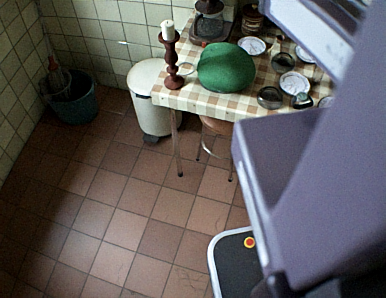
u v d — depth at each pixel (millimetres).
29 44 1784
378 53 145
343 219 217
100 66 2076
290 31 487
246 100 1188
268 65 1278
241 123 496
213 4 1181
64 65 2174
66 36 1902
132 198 1826
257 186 445
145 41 1774
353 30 378
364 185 184
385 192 161
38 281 1580
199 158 1924
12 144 1891
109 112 2132
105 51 1935
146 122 1896
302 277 320
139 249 1680
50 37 1945
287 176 449
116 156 1963
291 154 467
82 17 1726
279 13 487
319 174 249
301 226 306
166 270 1623
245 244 1430
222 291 1330
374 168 170
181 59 1301
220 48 1207
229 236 1453
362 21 153
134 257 1659
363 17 151
